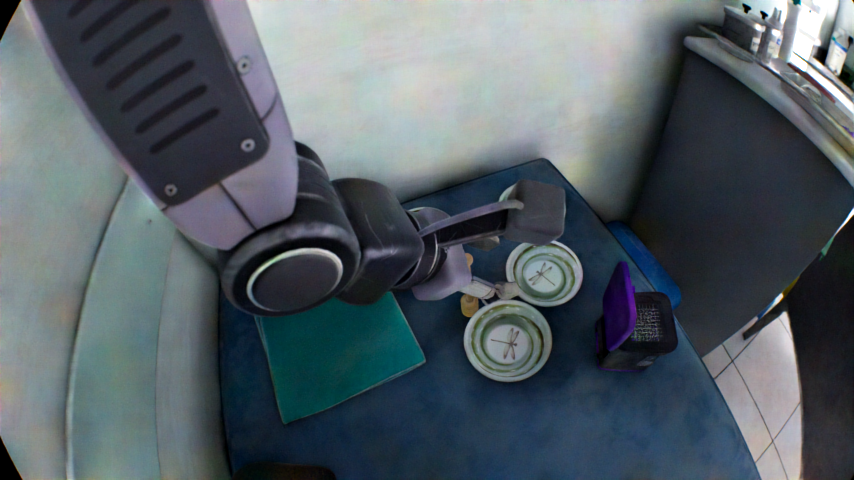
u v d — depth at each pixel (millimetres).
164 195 69
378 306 410
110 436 157
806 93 258
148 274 314
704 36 489
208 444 311
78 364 156
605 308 307
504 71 453
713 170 531
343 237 119
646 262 719
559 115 551
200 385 358
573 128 585
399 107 445
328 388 347
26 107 120
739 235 504
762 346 843
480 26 389
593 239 442
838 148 219
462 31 388
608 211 860
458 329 387
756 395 740
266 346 385
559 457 280
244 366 377
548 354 331
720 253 570
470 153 551
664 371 313
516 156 591
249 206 90
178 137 61
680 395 291
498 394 333
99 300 213
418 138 495
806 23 501
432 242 187
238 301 112
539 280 404
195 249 474
